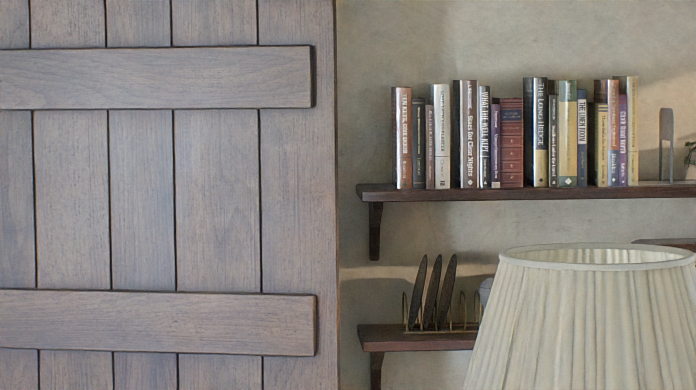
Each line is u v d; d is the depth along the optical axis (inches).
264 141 130.61
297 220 130.53
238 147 131.12
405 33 142.02
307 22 129.09
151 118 132.52
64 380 135.96
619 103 135.71
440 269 136.55
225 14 130.49
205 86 130.50
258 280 131.62
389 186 138.54
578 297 73.45
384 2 141.73
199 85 130.60
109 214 134.05
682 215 144.42
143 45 132.18
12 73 133.99
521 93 142.91
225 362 132.77
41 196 135.12
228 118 131.11
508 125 135.60
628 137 136.10
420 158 135.28
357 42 141.89
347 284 143.48
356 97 142.25
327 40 128.85
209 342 132.11
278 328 130.75
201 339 132.23
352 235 143.16
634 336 73.02
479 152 135.80
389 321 143.91
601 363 72.63
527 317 74.58
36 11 133.95
